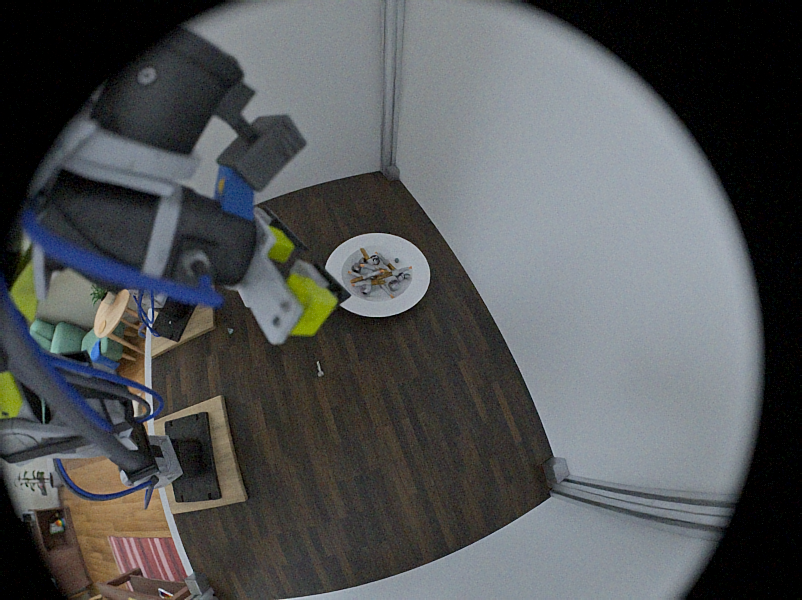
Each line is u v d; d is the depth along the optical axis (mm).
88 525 896
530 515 328
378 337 443
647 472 167
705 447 87
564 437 334
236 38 139
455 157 342
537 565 206
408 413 401
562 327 286
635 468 188
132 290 304
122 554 877
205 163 386
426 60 226
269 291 114
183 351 437
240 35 136
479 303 466
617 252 163
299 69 262
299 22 151
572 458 319
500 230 335
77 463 1066
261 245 114
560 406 332
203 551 314
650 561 91
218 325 454
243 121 67
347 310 460
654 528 122
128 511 1015
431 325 450
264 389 413
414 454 380
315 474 370
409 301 426
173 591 760
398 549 331
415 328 448
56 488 918
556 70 90
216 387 413
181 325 432
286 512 349
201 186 437
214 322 448
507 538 299
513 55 112
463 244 456
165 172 51
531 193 240
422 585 267
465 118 261
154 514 1037
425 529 341
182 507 328
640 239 130
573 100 104
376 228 528
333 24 173
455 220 444
